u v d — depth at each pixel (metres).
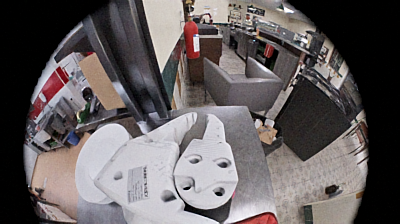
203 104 1.694
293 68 1.325
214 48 1.282
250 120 0.374
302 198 0.943
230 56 2.780
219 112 0.397
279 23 3.146
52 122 0.960
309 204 0.809
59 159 1.469
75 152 1.497
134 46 0.164
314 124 0.760
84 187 0.235
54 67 0.506
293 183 1.049
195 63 1.521
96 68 0.250
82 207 0.255
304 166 1.121
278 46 1.252
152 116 0.412
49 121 0.968
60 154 1.535
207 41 1.180
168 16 0.296
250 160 0.308
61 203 1.003
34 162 1.453
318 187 0.951
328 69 2.033
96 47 0.129
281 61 1.281
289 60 1.209
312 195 0.926
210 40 1.164
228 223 0.238
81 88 1.458
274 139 0.815
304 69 0.690
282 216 0.901
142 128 0.389
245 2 2.494
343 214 0.303
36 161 1.582
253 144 0.330
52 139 1.515
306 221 0.774
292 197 0.976
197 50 0.938
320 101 0.577
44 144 1.203
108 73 0.206
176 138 0.088
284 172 1.127
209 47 1.269
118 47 0.178
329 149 1.170
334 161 1.056
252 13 3.126
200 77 1.768
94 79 0.291
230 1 2.646
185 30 0.722
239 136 0.346
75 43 0.117
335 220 0.373
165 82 0.338
